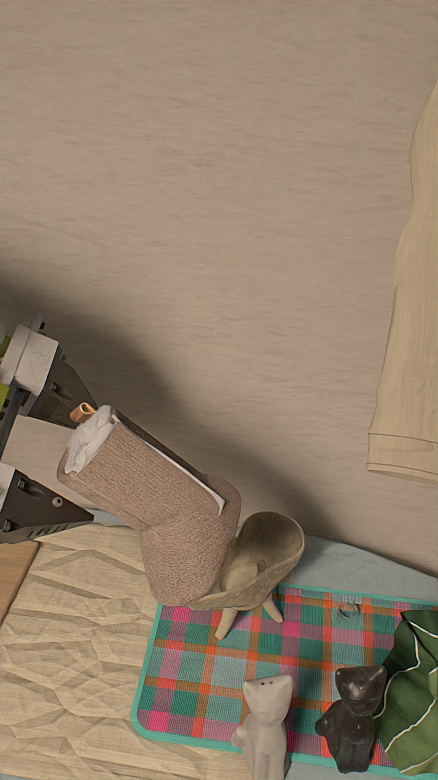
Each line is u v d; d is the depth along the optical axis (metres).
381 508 0.782
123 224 0.622
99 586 0.702
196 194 0.596
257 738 0.521
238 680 0.616
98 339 0.701
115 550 0.742
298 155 0.564
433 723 0.585
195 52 0.529
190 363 0.702
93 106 0.564
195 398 0.727
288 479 0.776
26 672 0.622
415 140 0.428
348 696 0.503
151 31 0.525
